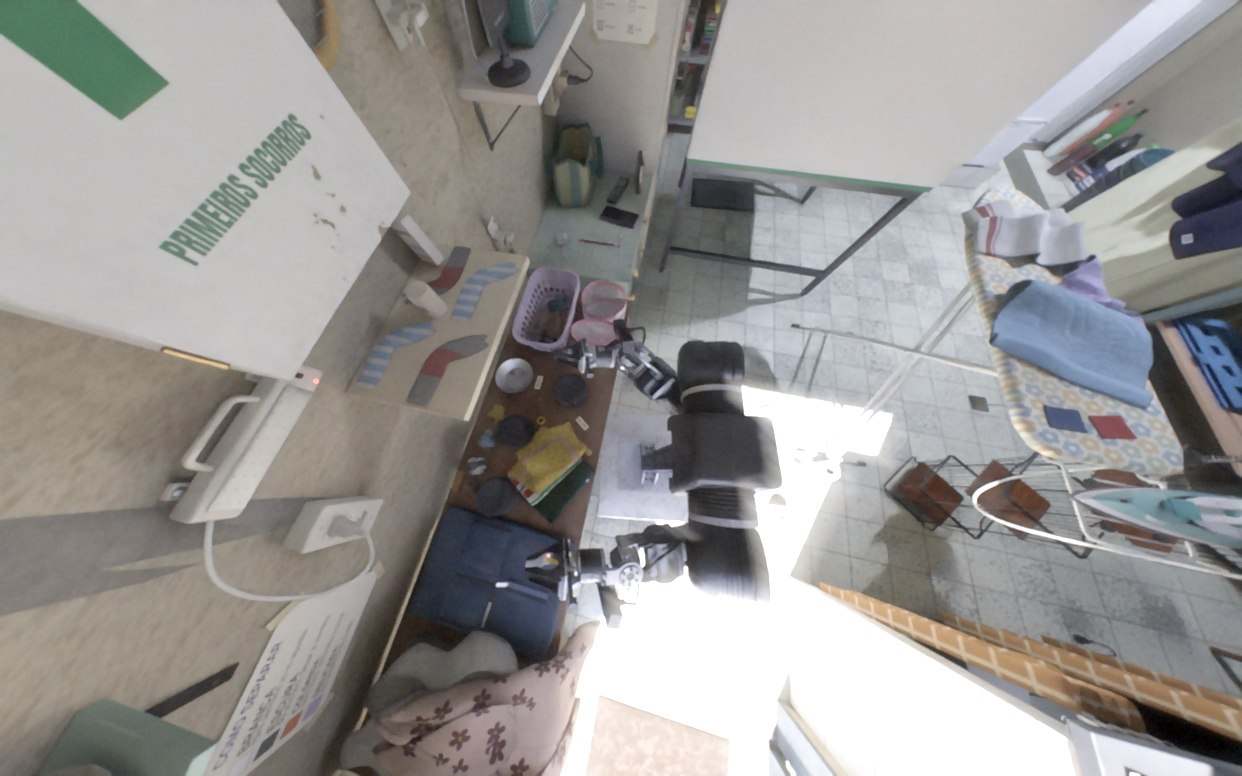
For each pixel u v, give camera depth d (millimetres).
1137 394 691
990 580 1288
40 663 237
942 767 680
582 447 784
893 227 2042
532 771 539
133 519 268
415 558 725
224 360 221
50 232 148
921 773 716
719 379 418
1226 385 1299
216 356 216
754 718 1156
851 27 821
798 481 1466
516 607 668
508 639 649
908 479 1375
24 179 139
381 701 612
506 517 767
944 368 1652
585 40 839
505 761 527
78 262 157
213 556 333
